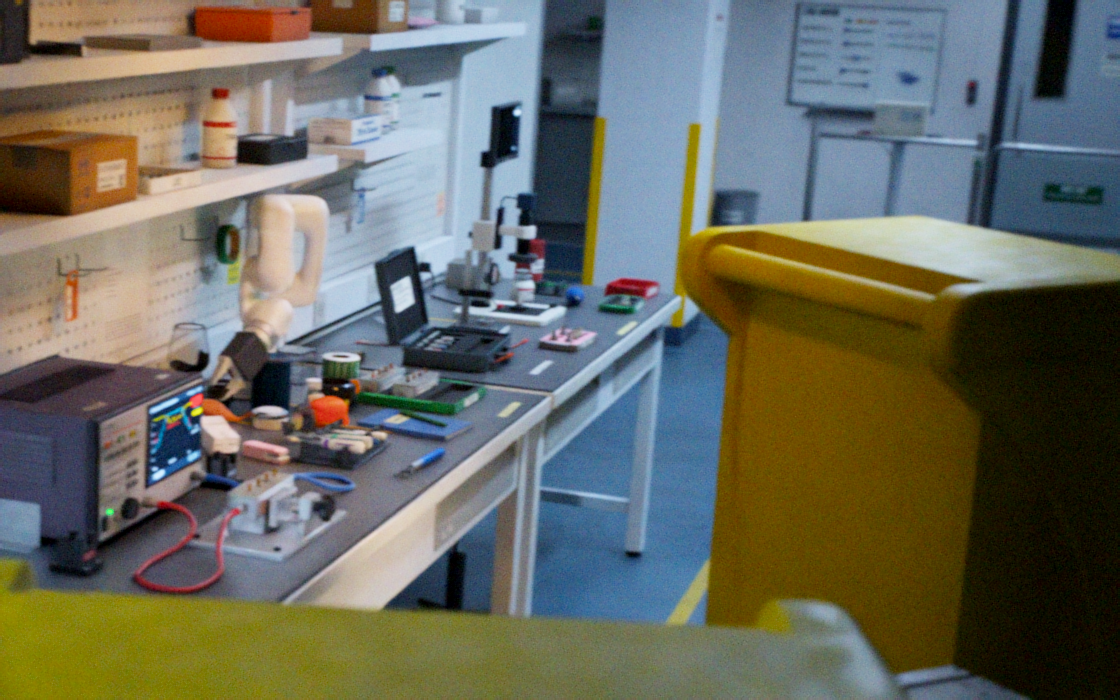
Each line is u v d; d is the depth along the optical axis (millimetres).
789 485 4092
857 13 12168
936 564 3714
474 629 1604
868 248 3878
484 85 6491
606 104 9348
